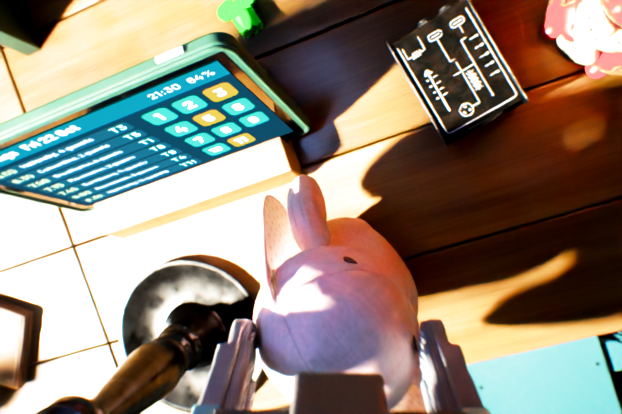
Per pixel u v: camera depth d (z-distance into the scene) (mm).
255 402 543
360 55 480
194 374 553
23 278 589
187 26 514
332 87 489
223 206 526
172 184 495
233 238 528
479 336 485
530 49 448
